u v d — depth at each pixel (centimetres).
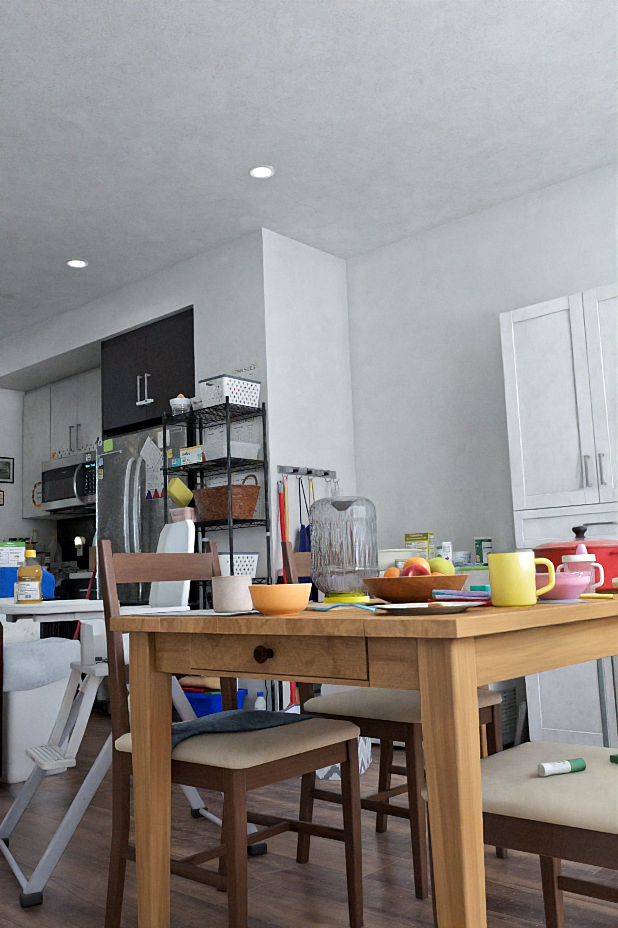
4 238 465.1
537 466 372.5
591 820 122.9
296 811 298.3
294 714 210.8
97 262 504.6
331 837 203.9
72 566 671.1
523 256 434.2
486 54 316.3
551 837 128.4
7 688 356.8
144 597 504.7
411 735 218.0
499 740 245.5
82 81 323.5
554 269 422.0
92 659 261.0
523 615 135.2
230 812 171.9
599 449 353.2
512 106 352.4
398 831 270.5
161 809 170.7
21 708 362.9
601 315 357.7
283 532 437.6
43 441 675.5
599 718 345.8
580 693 351.9
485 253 449.6
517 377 382.3
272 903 214.3
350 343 508.7
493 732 245.1
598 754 153.7
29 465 687.5
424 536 441.9
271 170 398.7
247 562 436.6
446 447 457.3
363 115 354.9
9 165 385.4
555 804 127.5
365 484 493.1
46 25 290.6
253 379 459.0
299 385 470.9
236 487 427.6
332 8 287.5
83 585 572.5
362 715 229.0
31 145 368.7
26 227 452.0
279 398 457.4
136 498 507.4
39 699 369.8
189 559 231.5
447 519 453.5
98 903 218.8
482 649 134.0
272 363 456.6
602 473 348.2
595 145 387.6
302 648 146.3
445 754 123.5
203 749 179.0
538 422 373.7
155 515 502.9
